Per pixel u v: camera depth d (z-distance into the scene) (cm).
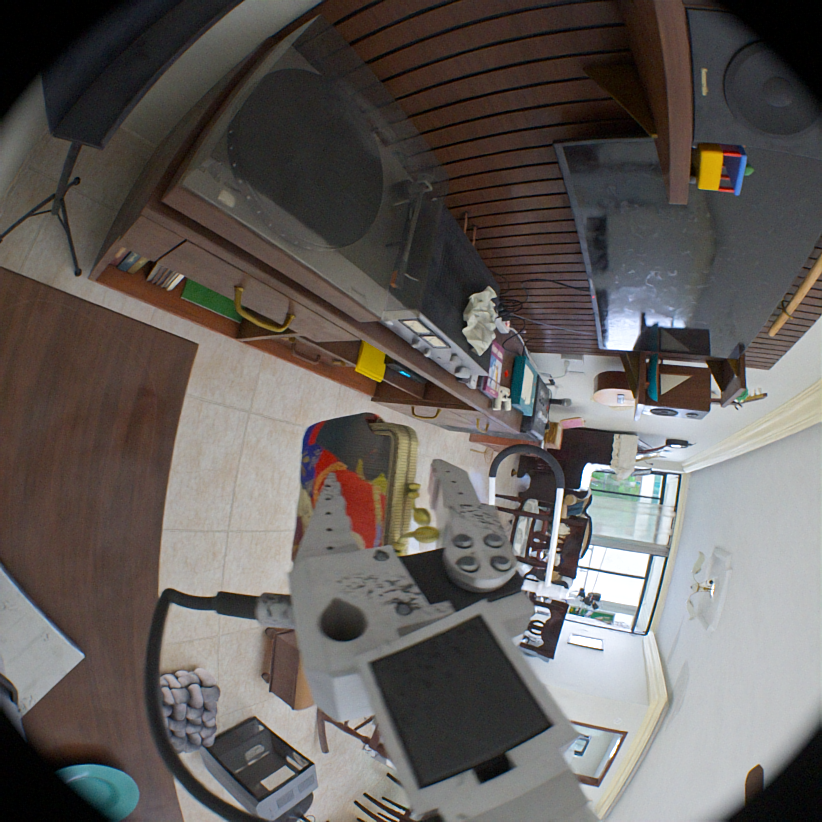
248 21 36.0
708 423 241.9
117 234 46.1
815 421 124.3
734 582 222.5
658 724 262.8
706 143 25.2
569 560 259.4
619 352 153.5
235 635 114.6
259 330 95.5
